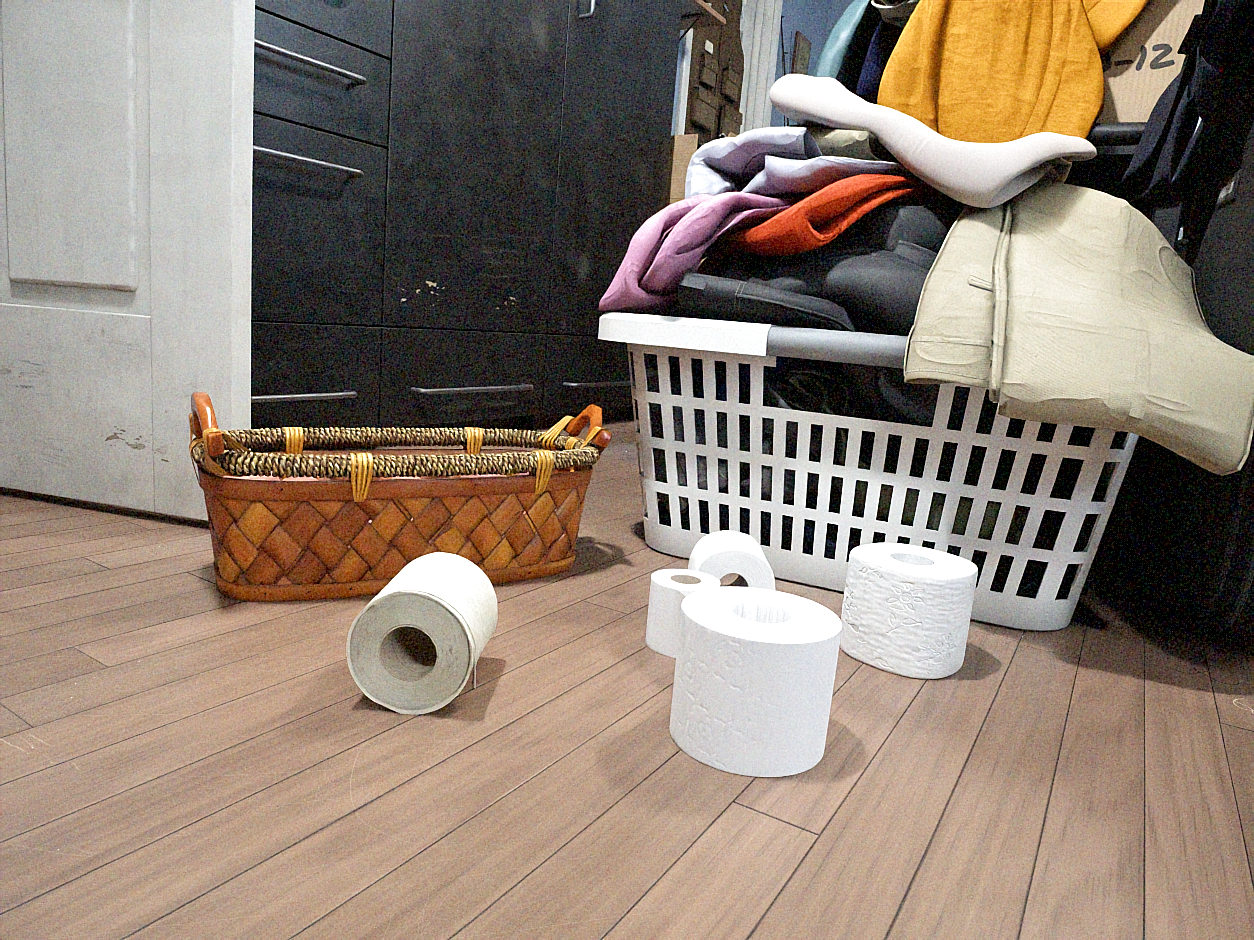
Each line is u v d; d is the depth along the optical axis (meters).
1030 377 0.719
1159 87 1.160
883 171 0.929
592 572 0.970
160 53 0.916
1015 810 0.536
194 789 0.485
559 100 1.910
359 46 1.433
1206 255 0.929
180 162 0.932
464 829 0.472
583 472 0.935
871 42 1.433
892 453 0.977
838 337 0.865
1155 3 1.150
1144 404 0.688
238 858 0.429
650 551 1.078
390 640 0.615
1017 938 0.417
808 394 0.946
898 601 0.733
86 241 0.984
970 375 0.765
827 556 0.972
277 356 1.400
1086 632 0.898
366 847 0.448
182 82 0.915
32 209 0.997
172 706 0.579
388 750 0.548
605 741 0.584
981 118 1.217
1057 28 1.162
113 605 0.749
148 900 0.393
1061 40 1.160
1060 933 0.422
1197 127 0.905
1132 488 1.173
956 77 1.228
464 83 1.653
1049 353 0.729
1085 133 1.144
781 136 0.983
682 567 1.019
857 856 0.476
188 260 0.949
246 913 0.391
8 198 1.003
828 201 0.884
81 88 0.953
